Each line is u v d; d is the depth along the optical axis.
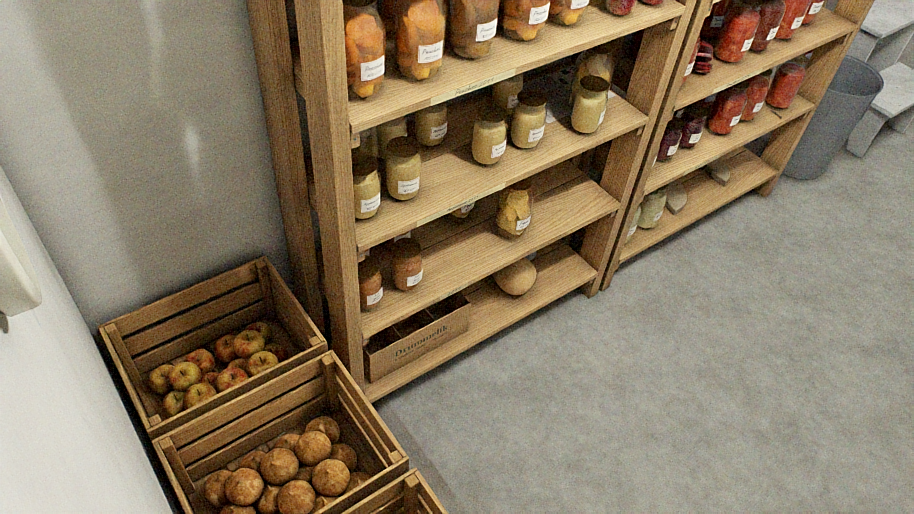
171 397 1.570
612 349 2.187
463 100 1.774
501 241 1.858
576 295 2.328
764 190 2.717
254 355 1.611
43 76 1.130
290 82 1.310
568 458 1.927
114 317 1.545
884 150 2.996
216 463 1.499
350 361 1.672
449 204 1.503
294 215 1.551
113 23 1.142
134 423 1.466
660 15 1.514
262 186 1.558
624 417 2.026
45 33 1.091
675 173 2.100
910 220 2.699
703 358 2.188
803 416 2.069
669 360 2.174
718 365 2.173
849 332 2.299
